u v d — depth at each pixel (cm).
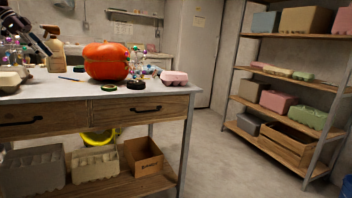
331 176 175.7
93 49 91.8
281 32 175.4
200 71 303.4
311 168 153.5
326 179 176.7
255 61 230.9
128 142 153.9
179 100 103.9
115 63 95.3
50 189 113.1
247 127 225.9
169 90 96.8
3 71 79.9
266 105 198.9
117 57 94.0
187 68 290.8
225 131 257.6
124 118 92.9
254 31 206.2
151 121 100.4
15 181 102.4
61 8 255.9
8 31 86.8
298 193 158.8
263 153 213.2
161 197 142.6
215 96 324.8
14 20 81.0
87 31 278.2
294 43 197.8
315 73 181.8
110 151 140.0
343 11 135.1
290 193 158.0
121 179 129.6
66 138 207.6
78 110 82.1
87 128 86.4
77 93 79.7
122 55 95.9
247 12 250.4
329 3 167.8
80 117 83.4
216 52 298.2
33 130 76.8
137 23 305.4
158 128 249.0
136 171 130.2
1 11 80.1
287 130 205.9
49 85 87.1
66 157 146.6
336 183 172.5
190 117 111.0
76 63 285.4
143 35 315.8
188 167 178.6
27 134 76.4
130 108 92.2
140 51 274.6
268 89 213.8
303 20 156.6
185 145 116.6
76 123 83.5
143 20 308.0
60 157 112.9
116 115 90.6
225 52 294.3
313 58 182.5
